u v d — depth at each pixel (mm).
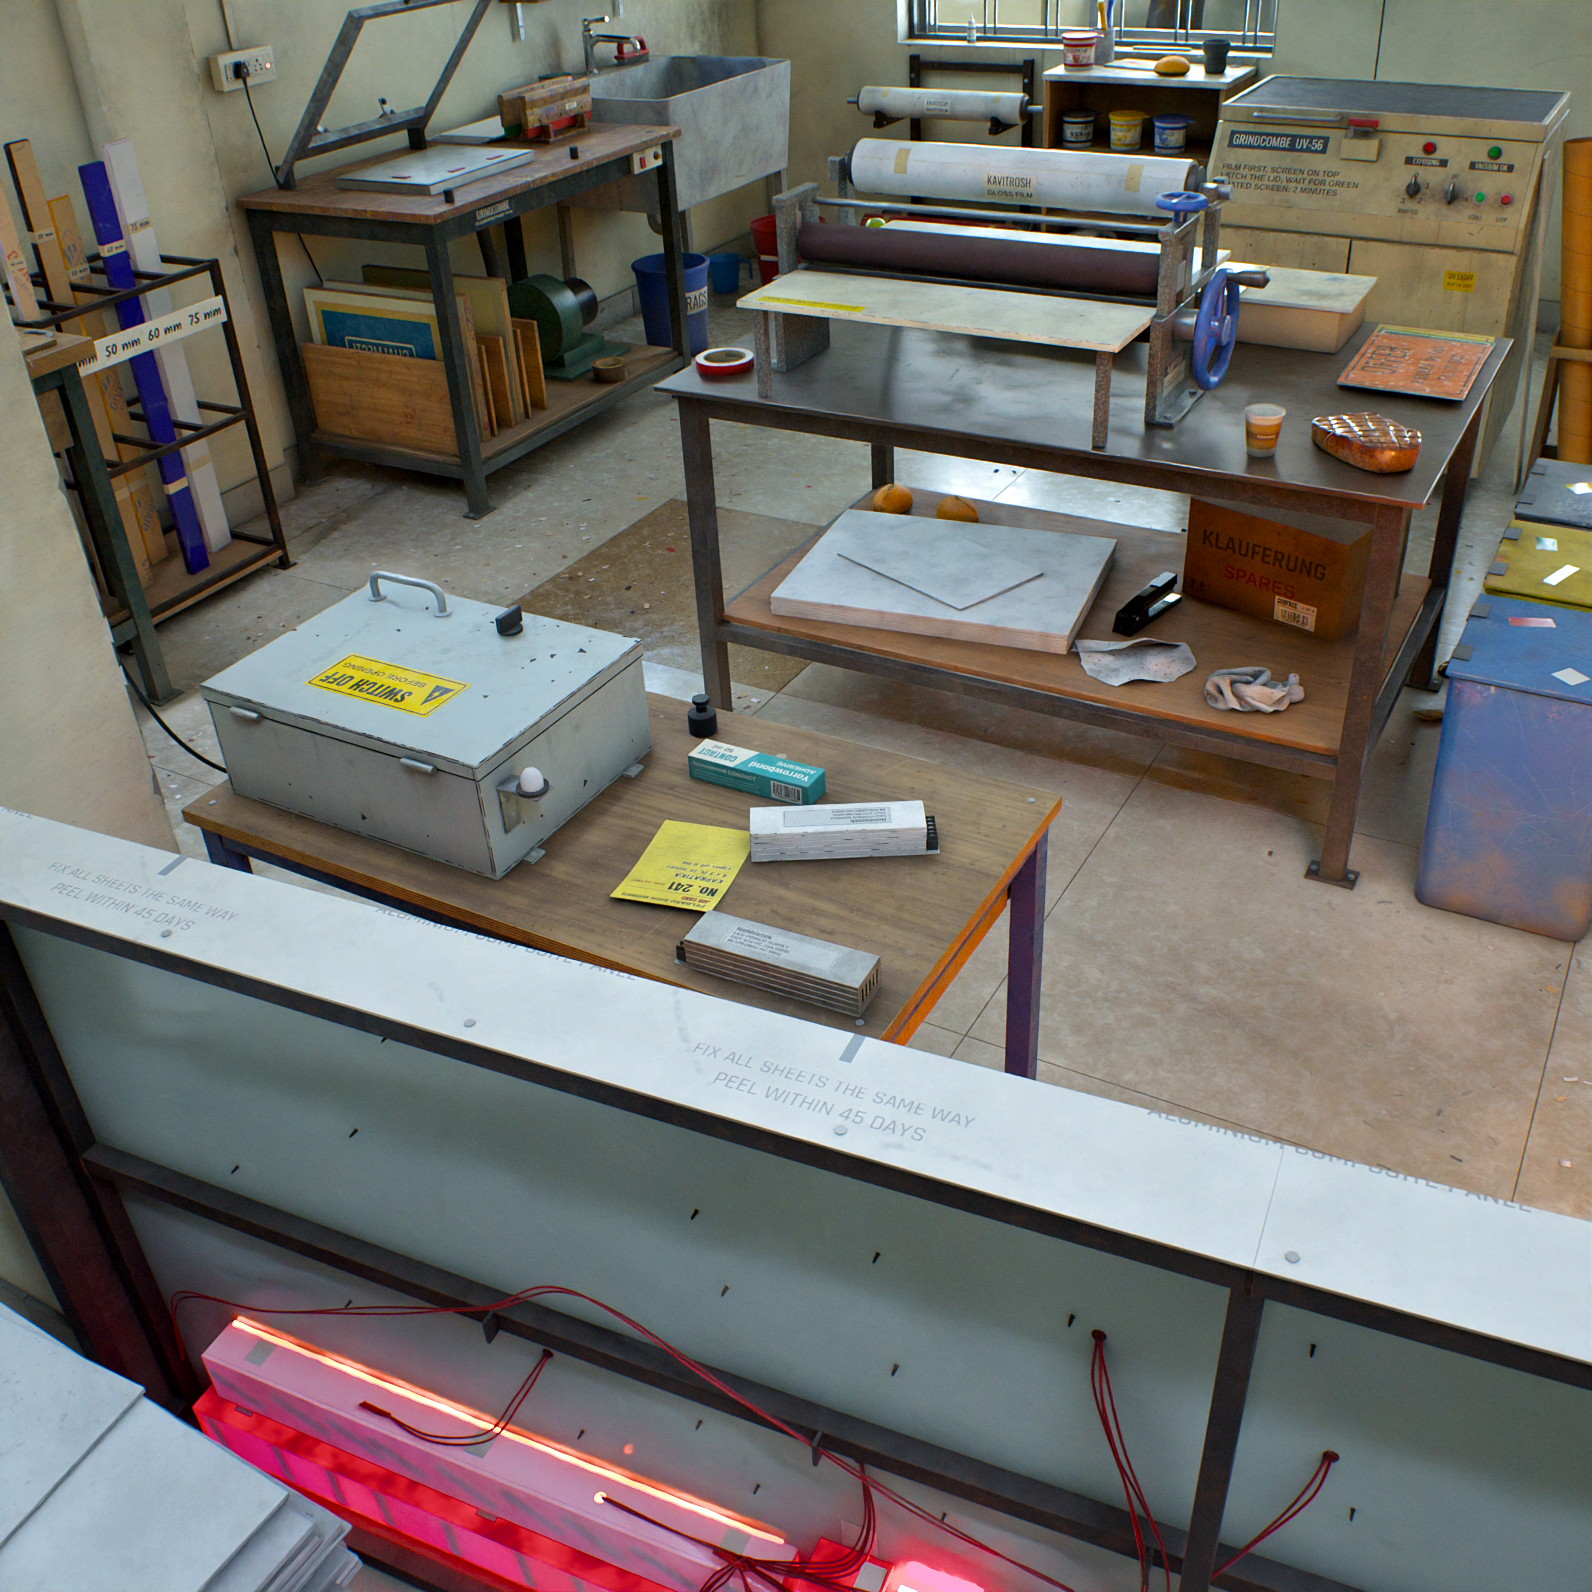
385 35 4384
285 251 4267
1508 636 2463
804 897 1535
